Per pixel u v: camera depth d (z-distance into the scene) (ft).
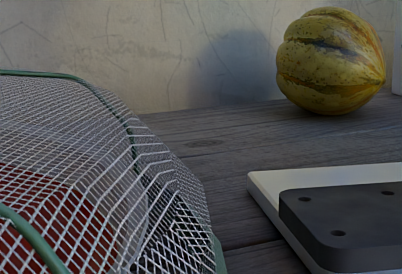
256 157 1.458
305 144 1.560
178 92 2.036
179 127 1.747
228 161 1.430
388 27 2.338
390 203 0.953
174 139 1.626
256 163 1.413
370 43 1.755
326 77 1.716
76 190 1.118
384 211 0.922
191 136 1.653
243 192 1.232
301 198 0.984
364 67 1.721
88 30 1.873
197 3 2.001
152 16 1.947
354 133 1.685
